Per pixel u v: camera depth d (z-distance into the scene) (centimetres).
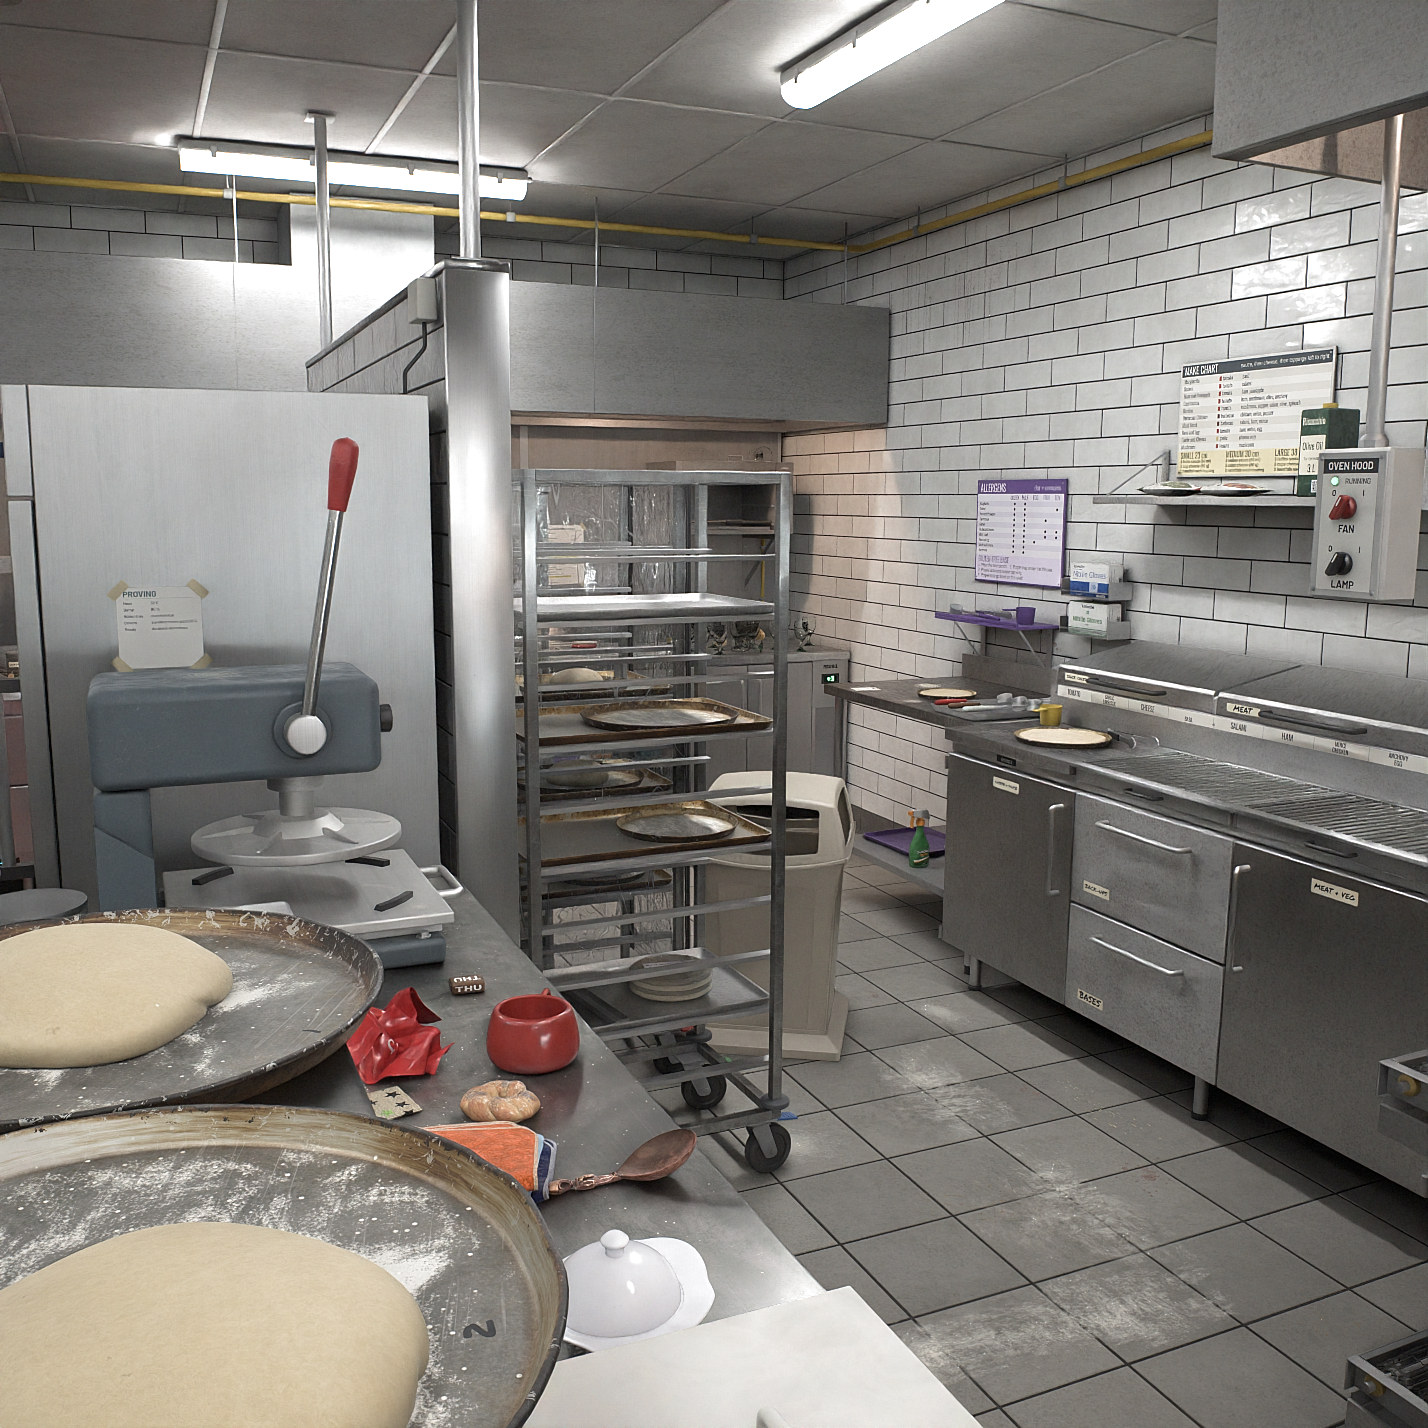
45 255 468.1
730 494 703.4
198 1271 51.3
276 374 505.8
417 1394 50.3
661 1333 112.9
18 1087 76.3
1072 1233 298.8
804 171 511.5
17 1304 49.6
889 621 626.7
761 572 720.4
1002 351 534.2
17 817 519.7
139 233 577.1
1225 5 179.0
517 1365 52.1
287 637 255.8
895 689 526.6
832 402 603.2
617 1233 117.2
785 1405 95.0
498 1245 60.7
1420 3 151.9
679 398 573.2
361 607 260.7
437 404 268.8
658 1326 114.3
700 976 323.2
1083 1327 264.3
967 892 434.1
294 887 225.6
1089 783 377.0
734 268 691.6
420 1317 52.9
